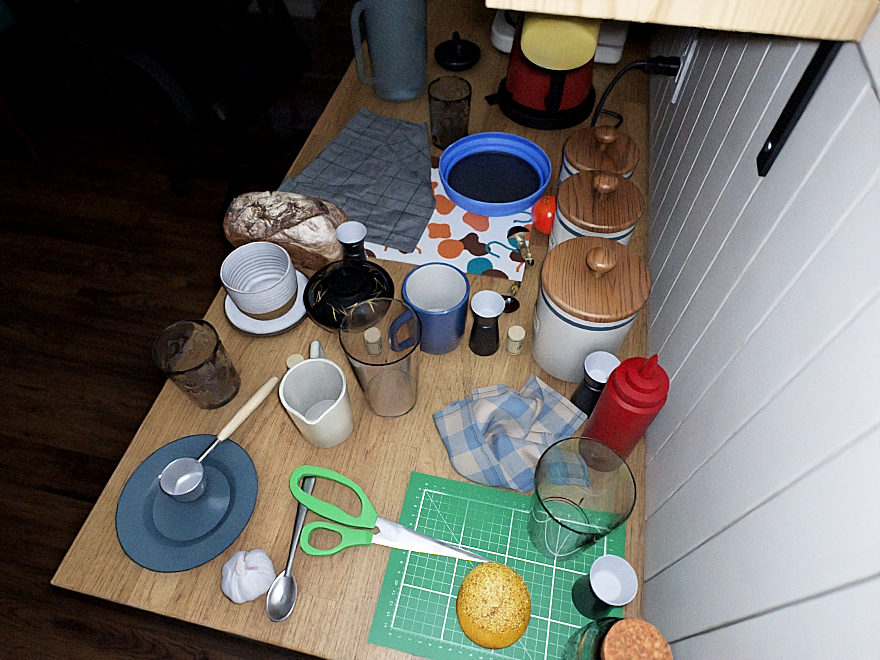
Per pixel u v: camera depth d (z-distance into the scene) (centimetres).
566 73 86.9
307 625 54.5
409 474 63.2
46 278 202.0
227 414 67.9
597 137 77.4
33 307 194.3
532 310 76.4
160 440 66.1
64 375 178.1
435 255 82.1
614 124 100.4
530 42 56.4
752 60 51.4
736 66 55.9
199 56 194.1
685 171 68.5
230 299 77.3
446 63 109.4
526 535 58.9
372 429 66.5
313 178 92.1
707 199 57.6
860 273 29.0
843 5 30.0
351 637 53.9
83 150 244.9
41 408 171.4
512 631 51.3
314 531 59.7
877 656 23.1
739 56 55.4
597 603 50.8
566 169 80.9
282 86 186.1
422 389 69.5
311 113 258.4
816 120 36.8
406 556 57.9
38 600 140.0
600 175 67.9
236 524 58.9
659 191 81.5
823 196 34.2
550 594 55.6
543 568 57.0
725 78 58.8
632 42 116.7
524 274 80.2
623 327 60.5
